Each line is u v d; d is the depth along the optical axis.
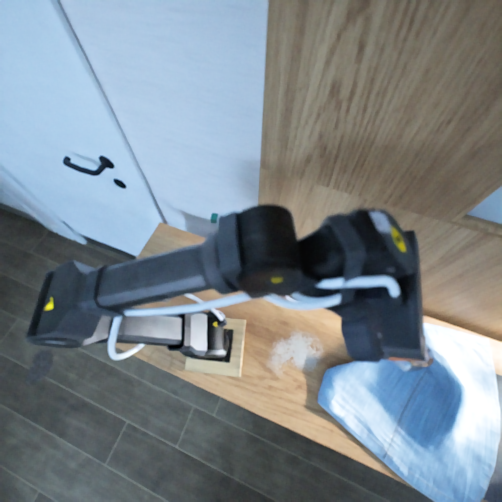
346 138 0.382
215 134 0.564
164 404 1.402
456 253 0.488
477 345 0.652
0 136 0.975
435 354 0.607
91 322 0.294
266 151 0.460
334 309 0.274
